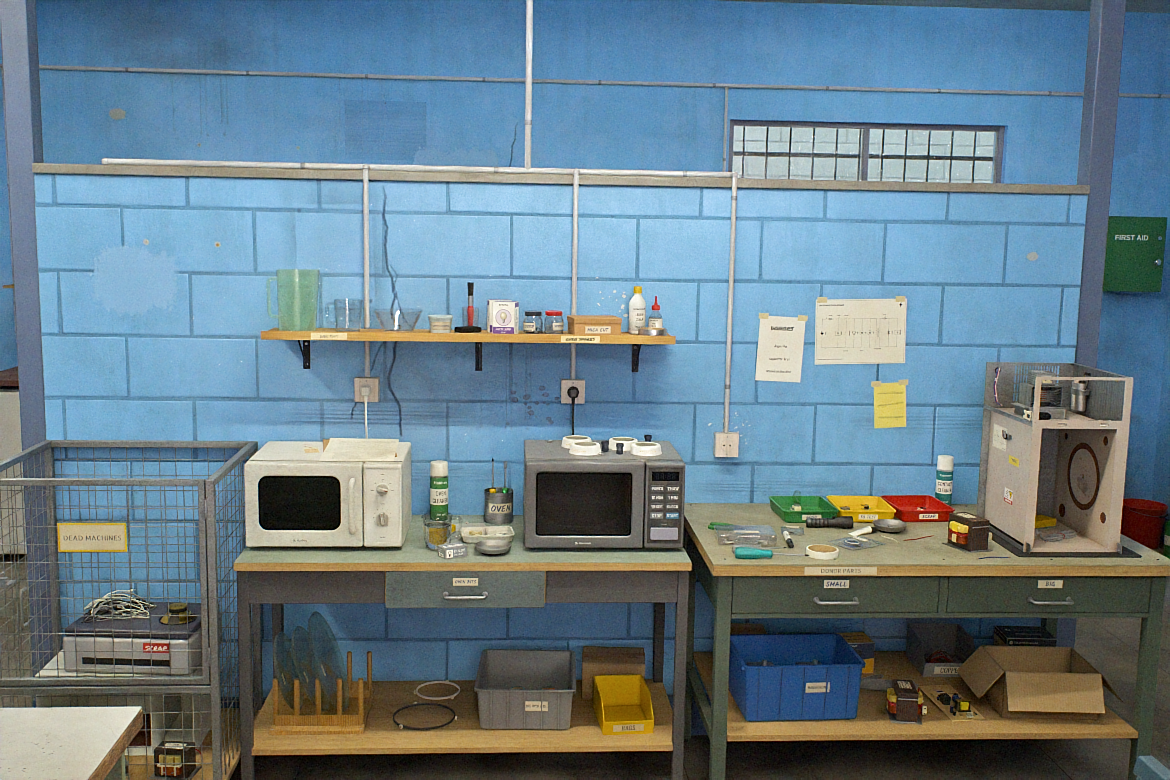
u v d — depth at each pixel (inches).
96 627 138.97
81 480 126.41
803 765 150.99
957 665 149.07
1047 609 131.78
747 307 151.57
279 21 240.76
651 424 152.90
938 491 154.12
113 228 145.35
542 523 136.72
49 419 148.14
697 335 151.72
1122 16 149.59
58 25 238.29
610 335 142.76
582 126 247.41
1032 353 154.70
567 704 139.53
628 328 147.98
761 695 134.53
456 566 131.72
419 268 148.28
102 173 143.86
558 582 133.43
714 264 150.49
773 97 248.99
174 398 148.77
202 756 140.35
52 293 145.98
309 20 241.09
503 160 247.40
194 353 148.08
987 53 250.44
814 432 154.47
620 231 149.20
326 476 133.72
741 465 154.50
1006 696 137.07
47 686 129.60
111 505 150.12
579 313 150.33
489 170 148.63
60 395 147.79
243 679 132.61
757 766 150.45
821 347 152.76
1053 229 152.58
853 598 130.09
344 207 146.68
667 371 152.08
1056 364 145.21
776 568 127.90
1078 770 151.16
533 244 148.74
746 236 150.24
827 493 155.68
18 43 141.98
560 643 156.31
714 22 246.07
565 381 149.71
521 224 148.30
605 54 245.63
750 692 134.33
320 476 133.68
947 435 155.55
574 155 248.15
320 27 241.41
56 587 149.78
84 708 79.89
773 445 154.32
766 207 149.89
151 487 150.08
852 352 153.10
